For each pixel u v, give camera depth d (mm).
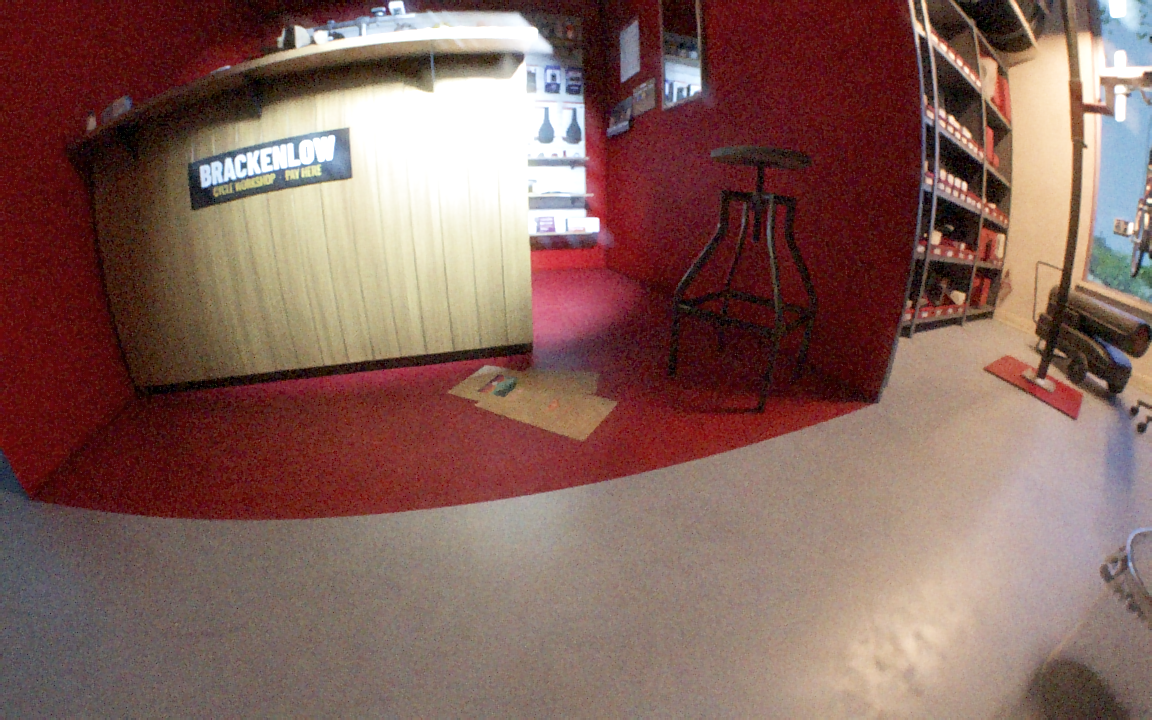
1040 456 560
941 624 324
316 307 1174
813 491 687
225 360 1135
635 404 1080
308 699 316
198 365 1106
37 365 504
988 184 1727
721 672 379
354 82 940
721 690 354
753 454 829
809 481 717
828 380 1162
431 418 1024
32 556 258
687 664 399
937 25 1180
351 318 1221
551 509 705
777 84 1141
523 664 414
